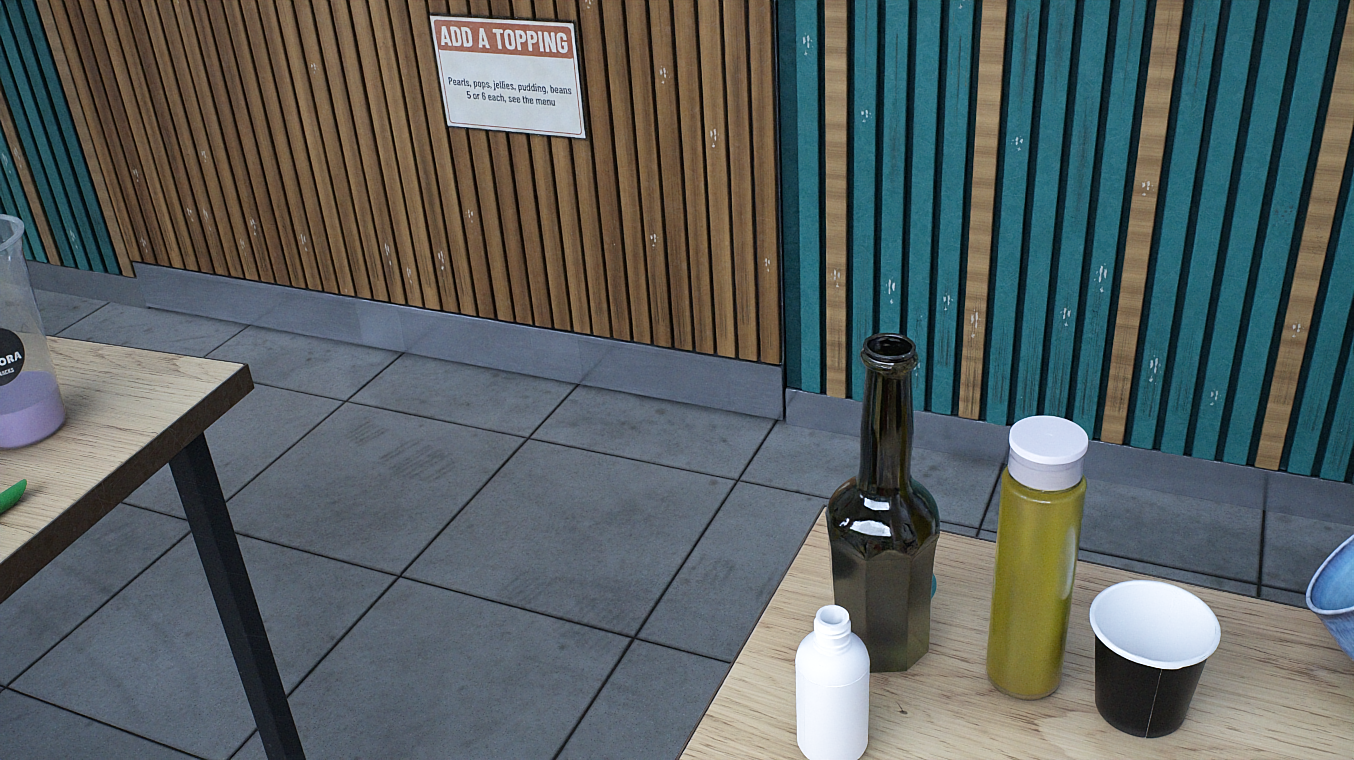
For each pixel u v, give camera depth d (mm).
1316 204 1648
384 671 1730
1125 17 1628
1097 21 1646
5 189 2750
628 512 2009
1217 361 1812
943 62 1774
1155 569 1809
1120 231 1791
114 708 1699
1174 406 1873
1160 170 1710
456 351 2429
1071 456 573
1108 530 1892
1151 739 624
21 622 1868
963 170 1826
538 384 2374
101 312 2766
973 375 1989
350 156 2290
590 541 1951
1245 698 643
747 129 1934
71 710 1704
